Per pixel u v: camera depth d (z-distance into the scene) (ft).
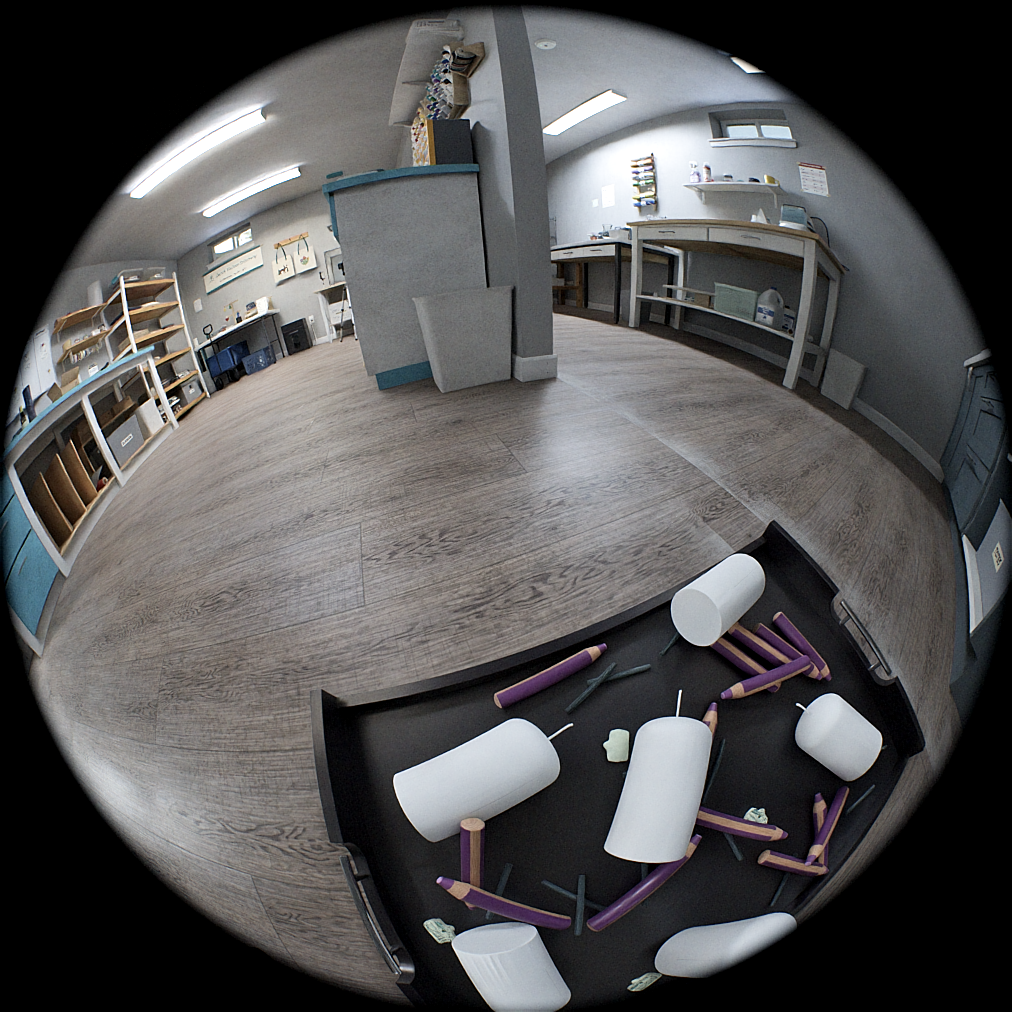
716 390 3.081
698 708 0.777
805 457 1.939
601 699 0.868
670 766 0.506
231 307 7.753
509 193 1.887
